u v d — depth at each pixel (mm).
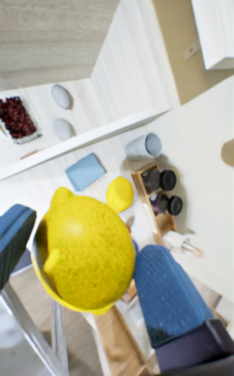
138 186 368
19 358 248
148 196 368
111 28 296
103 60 369
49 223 71
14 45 248
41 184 266
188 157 324
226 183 276
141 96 327
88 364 1403
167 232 423
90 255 64
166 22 222
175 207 330
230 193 278
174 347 54
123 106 399
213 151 268
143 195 368
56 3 211
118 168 353
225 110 219
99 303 67
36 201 264
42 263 65
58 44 287
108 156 336
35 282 1084
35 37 251
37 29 238
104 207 87
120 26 276
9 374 240
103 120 503
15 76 319
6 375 237
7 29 217
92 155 303
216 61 116
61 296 64
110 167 341
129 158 354
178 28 214
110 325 298
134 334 655
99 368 1485
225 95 209
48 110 408
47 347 314
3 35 223
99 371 1488
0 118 341
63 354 381
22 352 250
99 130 256
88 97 468
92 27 281
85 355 1375
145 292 78
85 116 468
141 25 241
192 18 193
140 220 404
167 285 67
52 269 62
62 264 61
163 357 56
